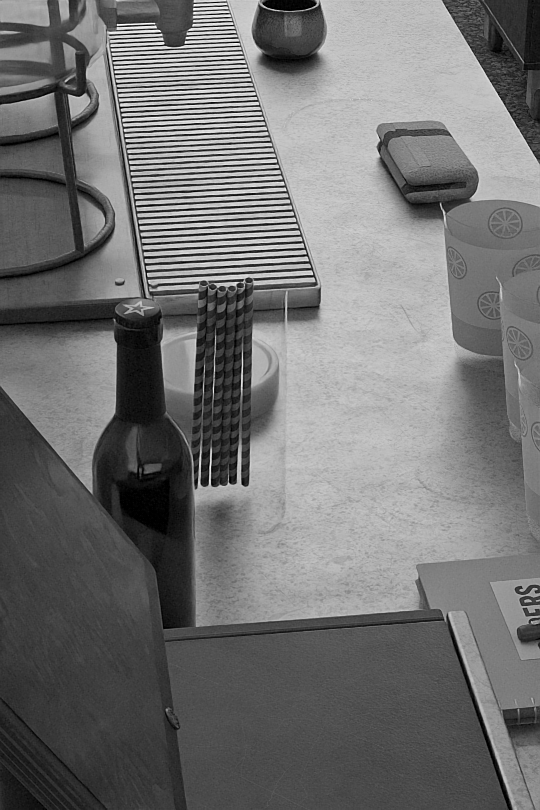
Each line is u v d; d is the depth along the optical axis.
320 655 1.057
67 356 1.527
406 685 1.035
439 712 1.016
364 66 2.051
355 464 1.395
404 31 2.140
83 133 1.854
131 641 0.888
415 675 1.042
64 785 0.732
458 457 1.403
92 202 1.724
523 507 1.349
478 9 4.891
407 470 1.389
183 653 1.058
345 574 1.282
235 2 2.219
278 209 1.712
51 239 1.661
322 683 1.036
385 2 2.220
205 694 1.028
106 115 1.891
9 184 1.756
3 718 0.714
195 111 1.900
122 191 1.743
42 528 0.862
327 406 1.463
